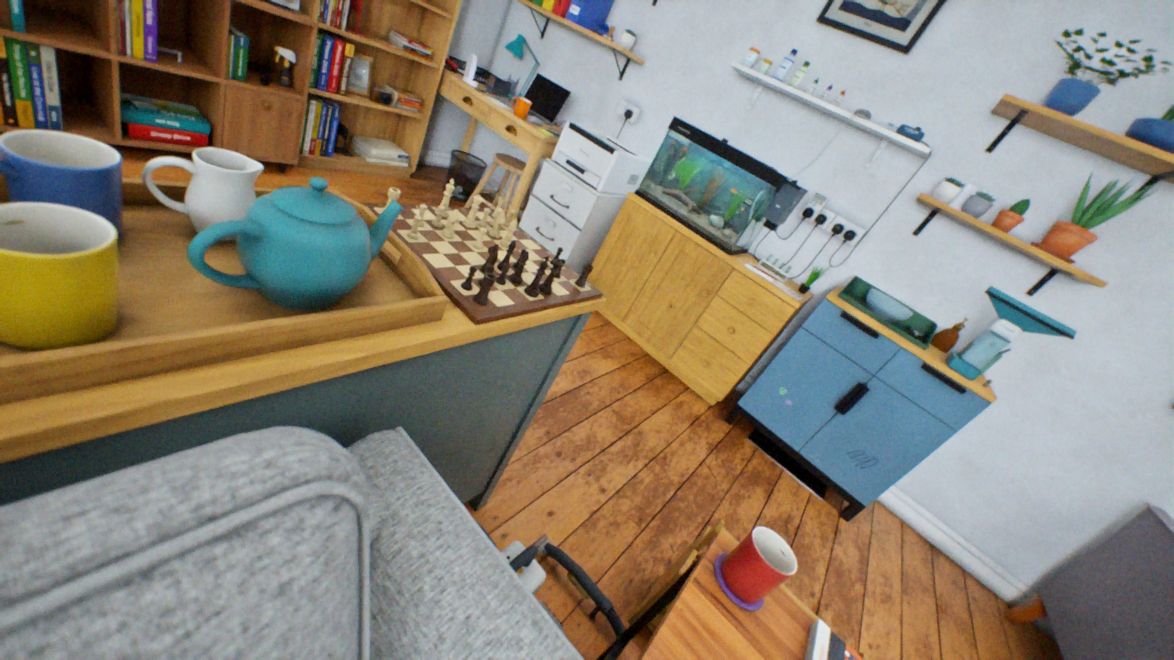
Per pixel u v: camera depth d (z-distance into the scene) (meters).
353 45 2.397
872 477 1.950
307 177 2.516
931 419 1.797
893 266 2.133
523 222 2.735
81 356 0.355
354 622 0.328
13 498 0.371
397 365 0.627
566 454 1.635
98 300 0.381
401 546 0.513
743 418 2.414
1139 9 1.602
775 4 2.253
